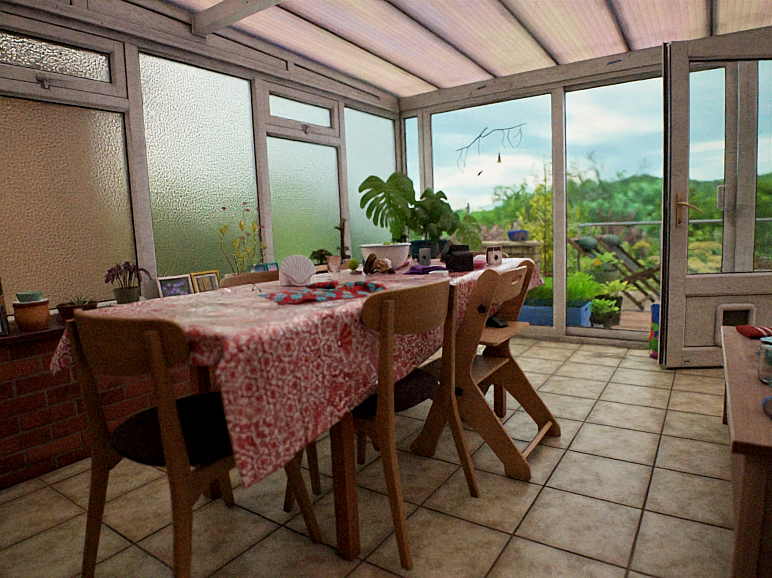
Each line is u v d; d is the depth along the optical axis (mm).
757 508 1066
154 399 2395
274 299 1518
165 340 1053
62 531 1574
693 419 2244
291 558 1421
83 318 1126
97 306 2286
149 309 1439
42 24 2030
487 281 1784
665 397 2543
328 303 1402
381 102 4151
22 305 1899
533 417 2193
